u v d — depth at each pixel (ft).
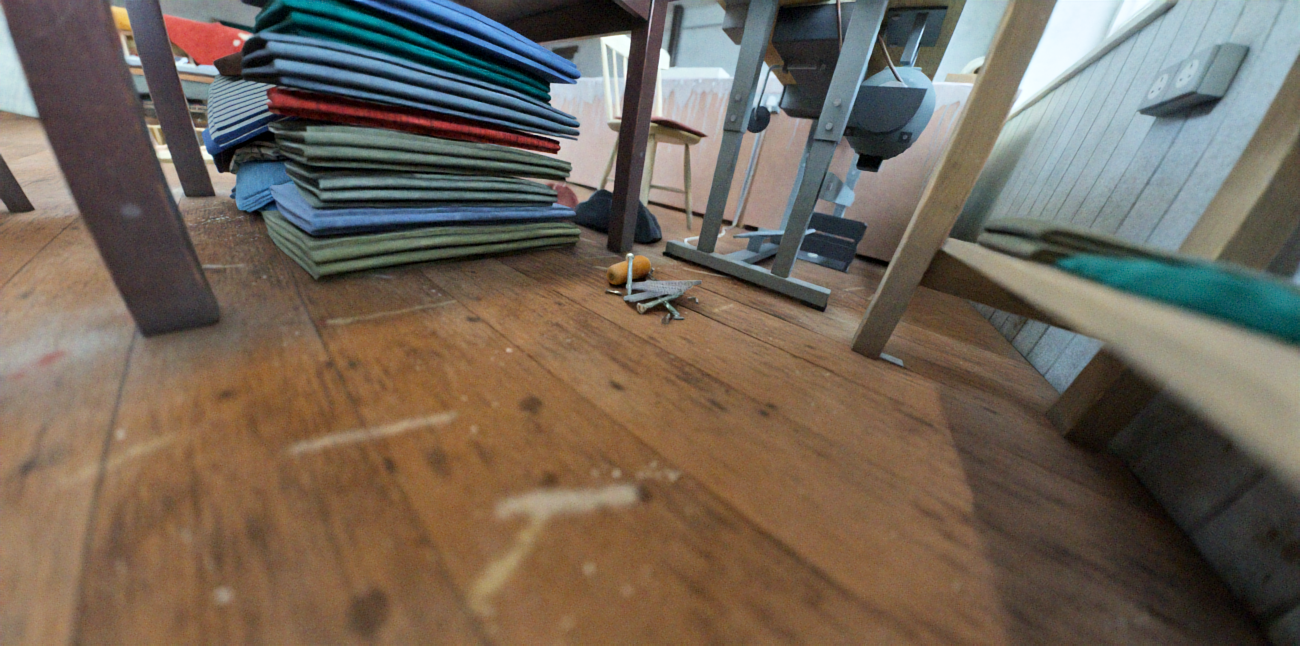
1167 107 1.681
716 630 0.612
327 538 0.633
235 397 0.894
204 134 2.153
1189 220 1.419
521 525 0.735
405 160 1.722
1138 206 1.800
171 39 8.945
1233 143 1.277
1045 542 0.894
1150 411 1.291
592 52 20.526
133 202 0.907
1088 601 0.741
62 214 1.873
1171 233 1.504
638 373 1.368
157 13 2.125
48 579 0.459
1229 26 1.416
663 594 0.656
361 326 1.335
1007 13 1.223
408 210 1.866
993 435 1.366
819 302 2.525
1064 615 0.706
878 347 1.843
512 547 0.690
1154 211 1.664
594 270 2.525
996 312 3.120
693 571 0.705
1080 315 0.479
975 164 1.399
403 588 0.586
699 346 1.677
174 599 0.491
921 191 4.655
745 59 2.398
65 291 1.166
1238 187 0.997
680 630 0.604
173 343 1.035
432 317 1.498
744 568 0.727
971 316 3.259
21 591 0.434
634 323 1.795
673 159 7.072
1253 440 0.216
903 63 2.297
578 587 0.643
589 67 20.991
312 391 0.973
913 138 2.310
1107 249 0.841
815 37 2.413
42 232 1.595
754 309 2.322
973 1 10.141
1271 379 0.217
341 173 1.582
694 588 0.675
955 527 0.906
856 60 1.996
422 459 0.840
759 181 6.076
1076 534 0.933
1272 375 0.217
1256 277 0.680
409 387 1.068
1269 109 0.930
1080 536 0.927
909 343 2.225
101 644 0.417
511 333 1.486
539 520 0.753
